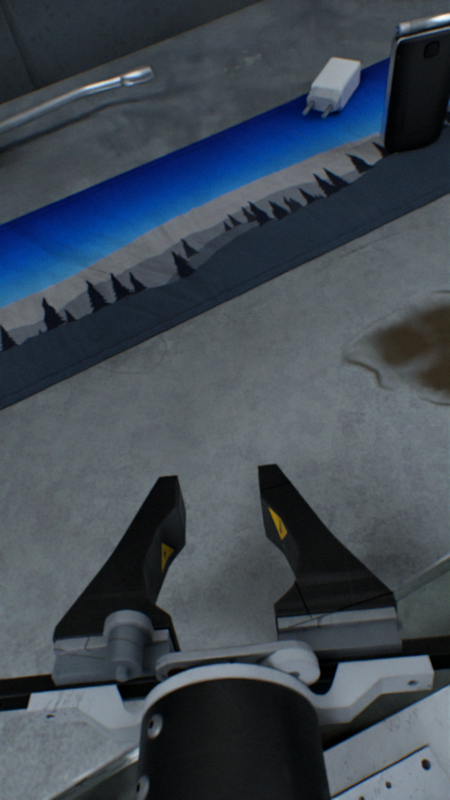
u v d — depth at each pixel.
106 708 0.190
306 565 0.216
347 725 1.029
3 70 0.638
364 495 0.359
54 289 0.486
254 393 0.409
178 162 0.559
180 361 0.432
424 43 0.445
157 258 0.491
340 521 0.352
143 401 0.416
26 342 0.458
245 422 0.397
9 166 0.590
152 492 0.258
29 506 0.383
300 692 0.176
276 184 0.524
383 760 0.601
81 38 0.651
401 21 0.645
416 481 0.360
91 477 0.389
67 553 0.362
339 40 0.641
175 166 0.556
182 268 0.481
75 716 0.196
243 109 0.594
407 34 0.446
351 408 0.393
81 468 0.393
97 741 0.305
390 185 0.504
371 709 1.037
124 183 0.551
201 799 0.145
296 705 0.170
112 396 0.422
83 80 0.661
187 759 0.154
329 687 0.203
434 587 1.133
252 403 0.404
